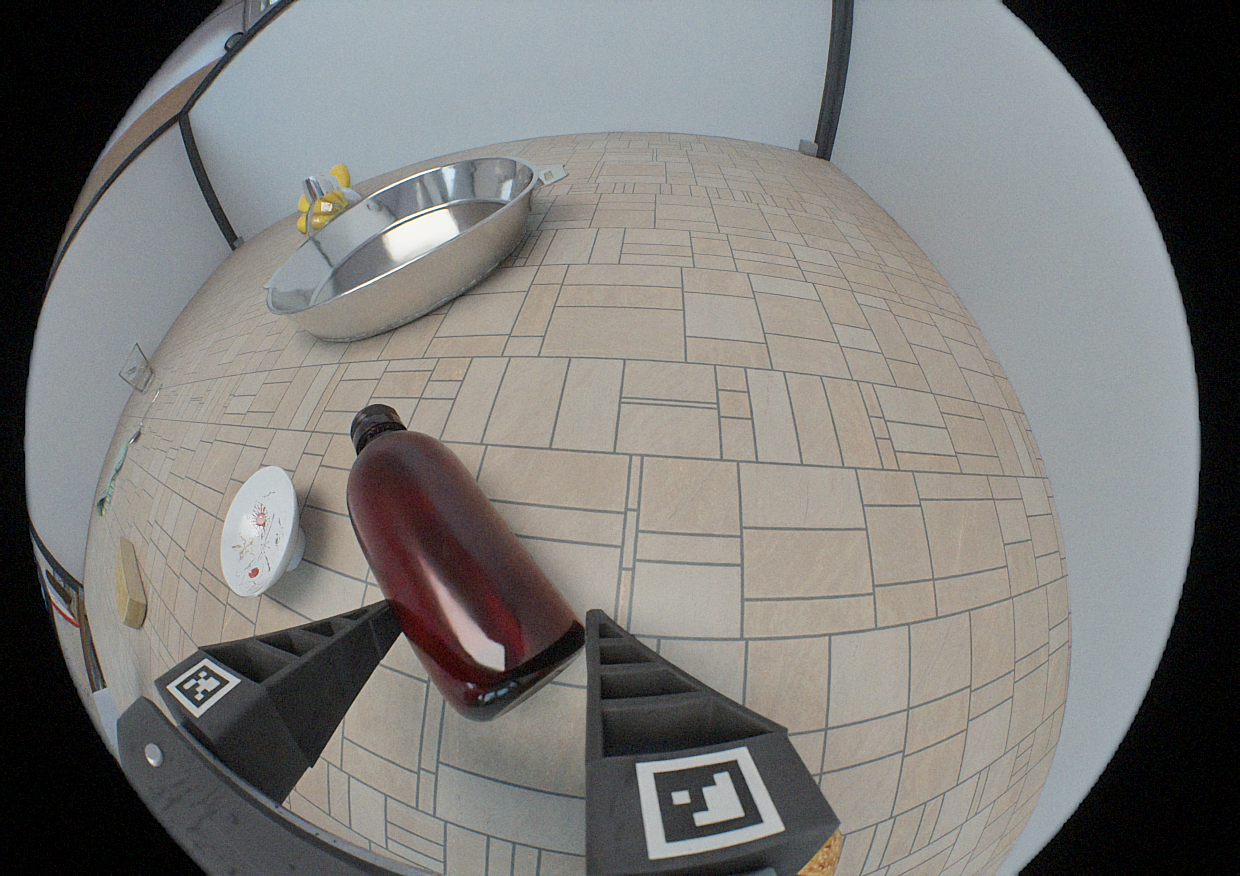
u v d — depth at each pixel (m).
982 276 0.203
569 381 0.197
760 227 0.290
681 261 0.256
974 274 0.214
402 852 0.071
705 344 0.208
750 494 0.159
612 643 0.086
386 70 0.352
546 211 0.319
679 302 0.229
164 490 0.174
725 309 0.224
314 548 0.151
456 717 0.113
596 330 0.218
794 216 0.308
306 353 0.238
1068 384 0.115
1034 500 0.135
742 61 0.359
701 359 0.201
